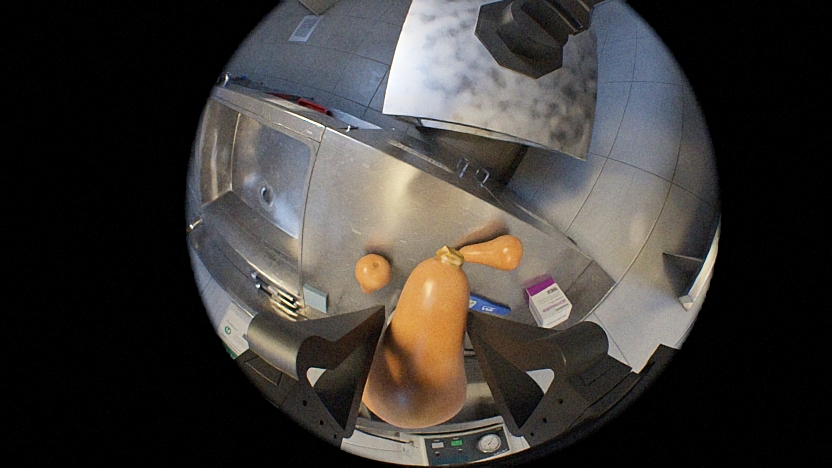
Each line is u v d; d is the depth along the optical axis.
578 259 0.427
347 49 0.749
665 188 0.263
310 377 0.236
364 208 0.295
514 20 0.178
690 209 0.164
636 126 0.389
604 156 0.531
